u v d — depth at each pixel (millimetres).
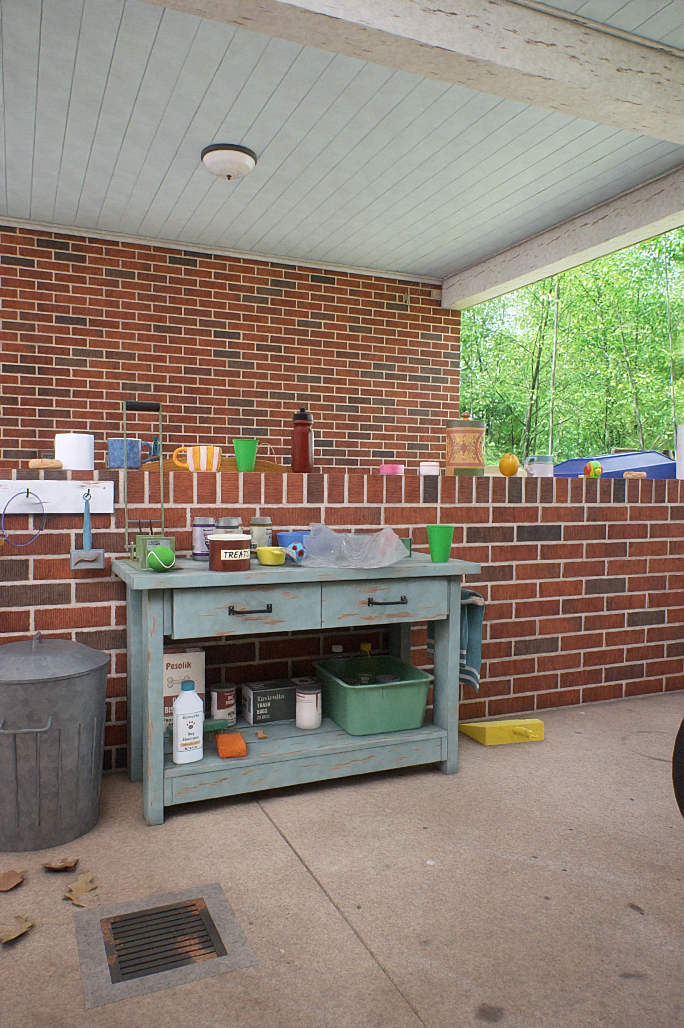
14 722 1646
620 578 2890
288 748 1991
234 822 1838
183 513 2191
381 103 3315
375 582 2007
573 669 2819
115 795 1989
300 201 4476
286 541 2171
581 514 2796
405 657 2412
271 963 1299
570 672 2809
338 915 1446
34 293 4891
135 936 1373
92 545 2092
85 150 3816
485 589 2636
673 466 3390
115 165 3997
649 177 4079
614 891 1541
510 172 4032
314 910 1462
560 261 4828
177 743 1869
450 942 1364
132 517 2132
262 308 5521
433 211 4618
